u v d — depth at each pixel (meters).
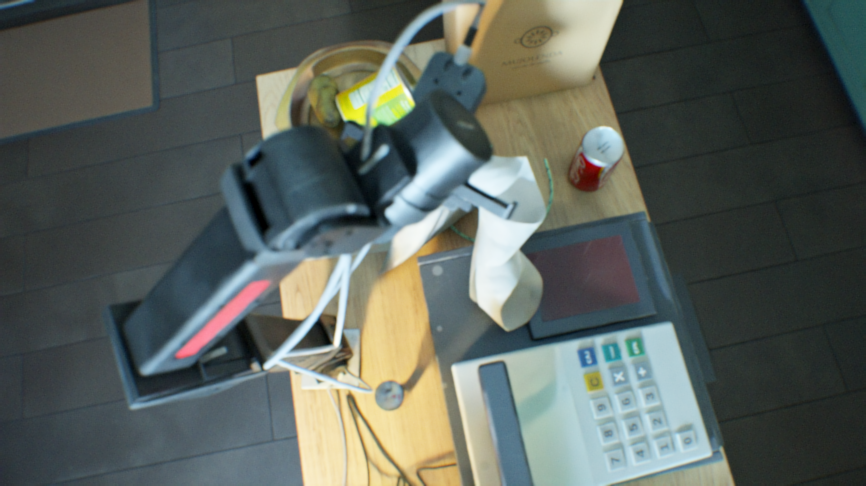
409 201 0.370
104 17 2.008
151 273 1.732
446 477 0.823
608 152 0.838
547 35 0.834
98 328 1.689
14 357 1.673
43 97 1.921
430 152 0.348
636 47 1.891
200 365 0.473
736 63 1.858
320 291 0.912
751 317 1.614
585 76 0.967
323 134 0.344
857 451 1.497
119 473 1.564
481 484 0.664
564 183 0.948
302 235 0.328
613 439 0.679
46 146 1.880
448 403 0.752
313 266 0.925
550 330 0.758
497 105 0.996
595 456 0.670
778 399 1.546
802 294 1.627
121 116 1.895
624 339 0.731
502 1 0.742
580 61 0.920
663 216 1.715
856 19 1.638
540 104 0.993
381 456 0.835
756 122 1.792
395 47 0.338
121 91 1.913
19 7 2.059
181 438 1.586
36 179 1.845
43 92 1.927
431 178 0.358
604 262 0.781
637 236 0.807
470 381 0.699
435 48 1.035
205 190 1.805
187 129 1.873
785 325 1.603
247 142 1.849
